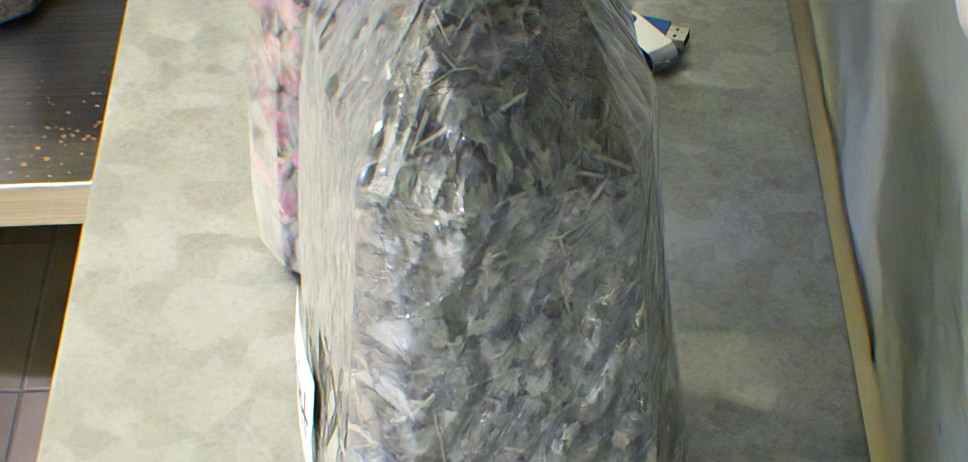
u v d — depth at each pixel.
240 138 1.341
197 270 1.254
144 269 1.256
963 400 0.979
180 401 1.178
